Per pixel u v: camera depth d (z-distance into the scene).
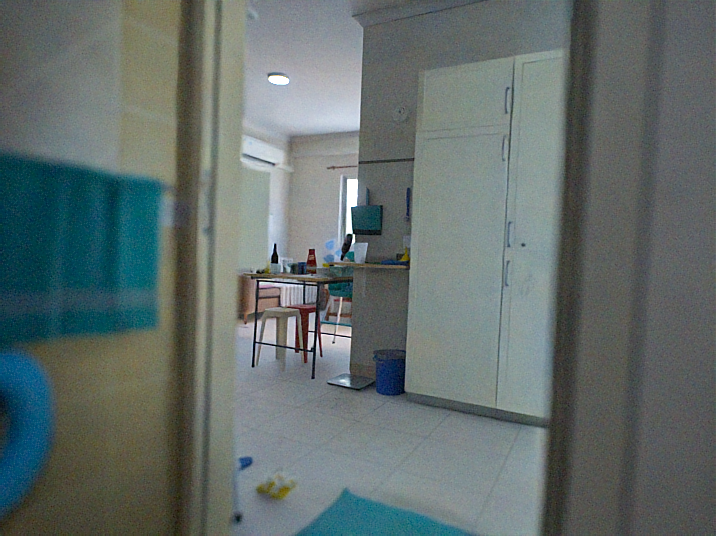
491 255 2.586
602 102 0.734
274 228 7.068
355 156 6.794
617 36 0.723
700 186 0.680
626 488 0.727
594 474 0.746
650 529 0.717
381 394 3.003
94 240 0.987
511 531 1.557
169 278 1.238
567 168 0.811
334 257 6.626
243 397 2.836
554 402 0.826
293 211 7.336
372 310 3.402
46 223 0.897
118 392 1.122
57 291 0.928
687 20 0.686
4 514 0.916
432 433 2.386
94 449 1.075
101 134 1.050
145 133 1.150
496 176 2.567
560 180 0.848
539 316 2.471
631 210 0.716
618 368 0.728
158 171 1.189
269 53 4.162
